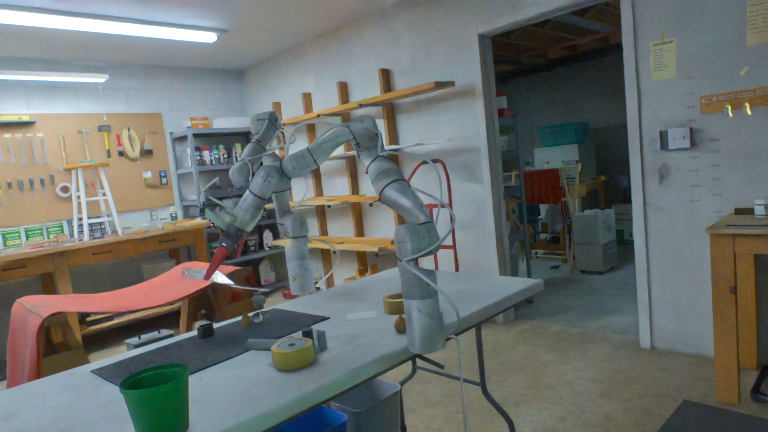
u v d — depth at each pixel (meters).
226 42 4.471
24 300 2.687
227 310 2.934
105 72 4.655
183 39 3.942
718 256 2.186
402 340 1.392
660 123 2.708
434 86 3.401
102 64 4.637
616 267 4.898
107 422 1.084
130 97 4.808
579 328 3.379
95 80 4.182
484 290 1.813
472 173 3.627
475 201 3.646
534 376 2.738
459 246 3.814
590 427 2.182
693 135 2.607
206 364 1.360
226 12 3.688
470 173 3.640
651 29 2.669
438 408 2.503
